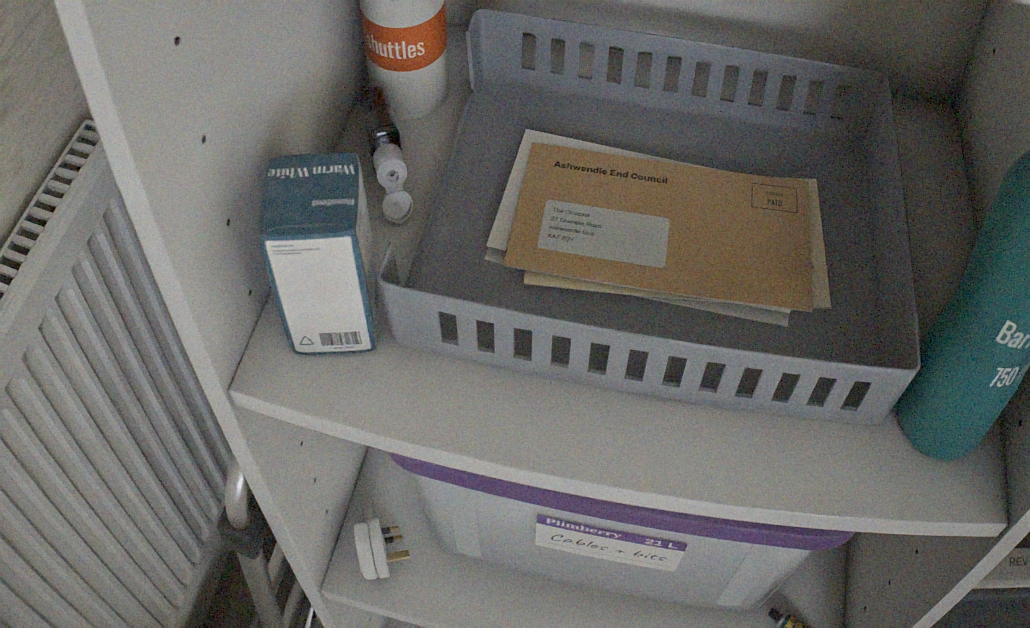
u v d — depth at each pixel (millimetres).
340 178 520
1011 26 580
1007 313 389
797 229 602
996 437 476
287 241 493
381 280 524
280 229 494
